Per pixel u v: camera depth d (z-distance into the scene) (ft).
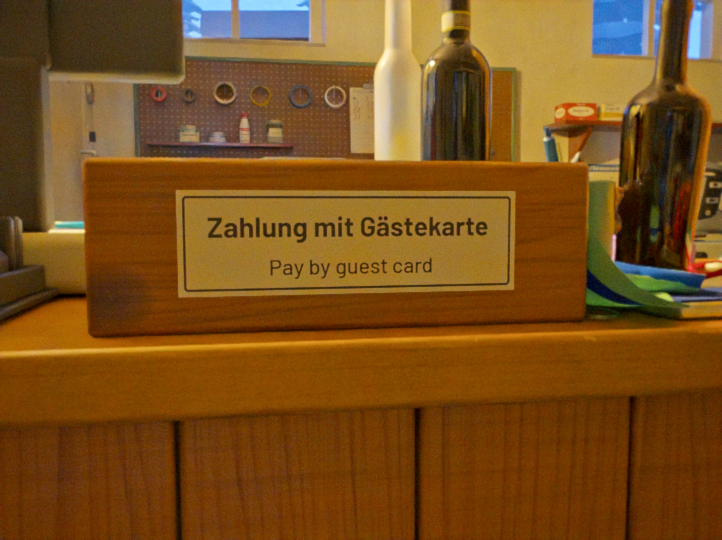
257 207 1.274
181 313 1.268
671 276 1.511
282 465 1.328
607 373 1.304
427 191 1.328
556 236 1.385
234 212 1.268
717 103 11.323
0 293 1.431
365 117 10.198
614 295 1.433
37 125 1.873
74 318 1.495
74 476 1.261
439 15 10.387
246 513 1.324
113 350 1.150
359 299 1.324
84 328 1.360
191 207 1.253
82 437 1.258
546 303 1.393
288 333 1.293
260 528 1.331
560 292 1.397
